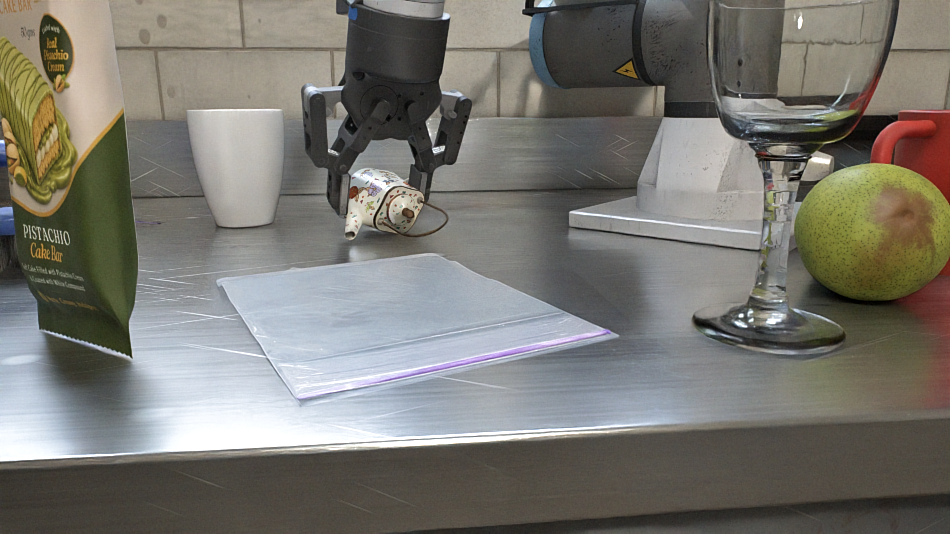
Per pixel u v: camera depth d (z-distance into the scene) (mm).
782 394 250
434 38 484
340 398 249
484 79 816
